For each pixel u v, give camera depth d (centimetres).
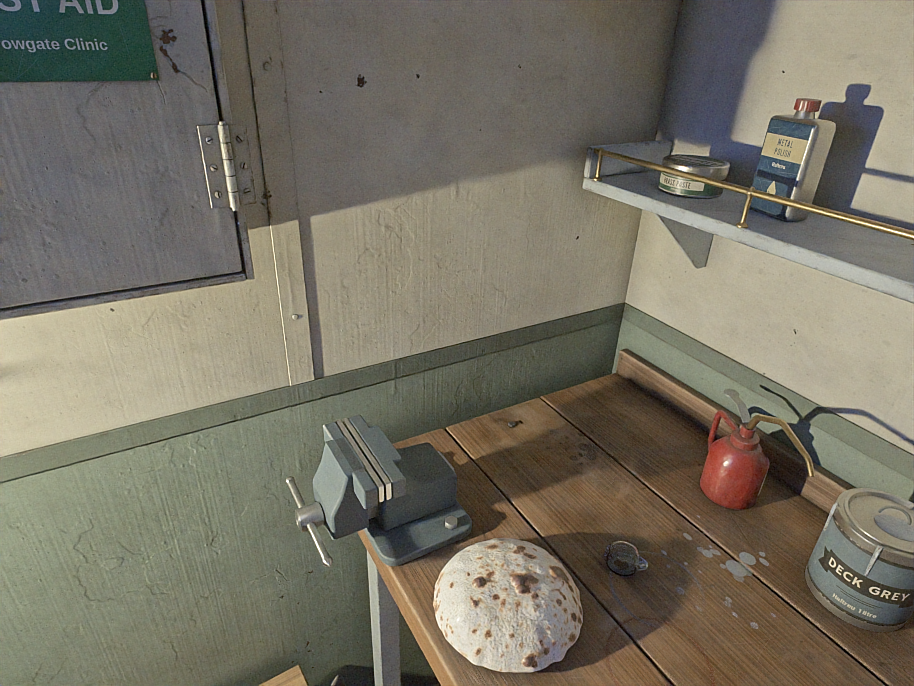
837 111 71.7
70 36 42.4
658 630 65.2
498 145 81.8
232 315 73.1
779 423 71.7
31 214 45.9
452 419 100.8
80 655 83.6
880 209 69.9
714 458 81.3
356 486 67.2
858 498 68.1
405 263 82.5
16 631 77.0
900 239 65.9
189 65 46.9
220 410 77.5
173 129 48.2
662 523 79.4
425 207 80.2
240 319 73.9
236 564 90.7
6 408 64.7
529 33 76.8
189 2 45.1
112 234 49.3
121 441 72.6
